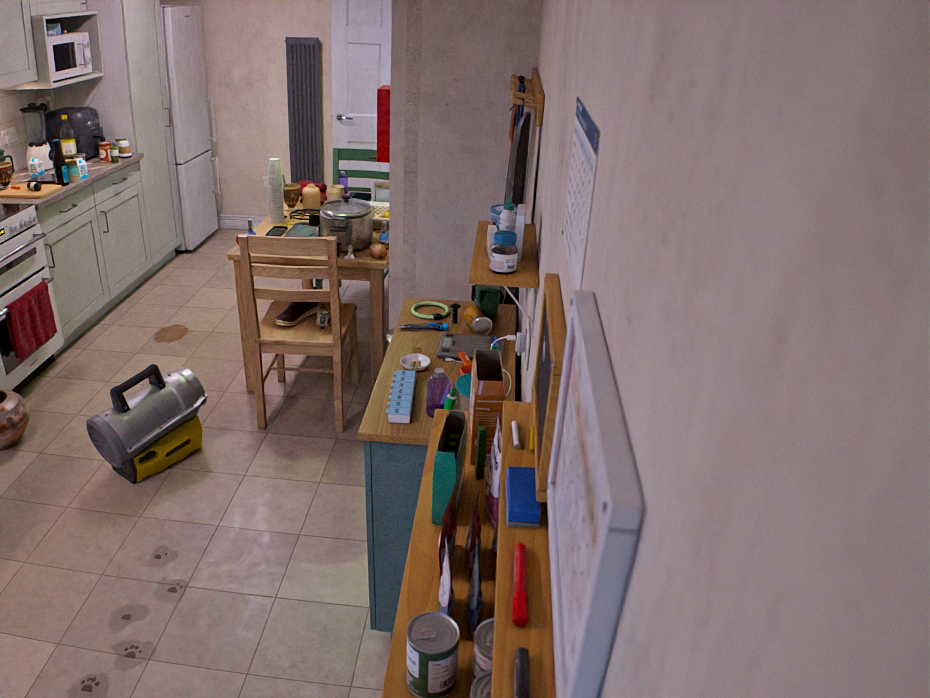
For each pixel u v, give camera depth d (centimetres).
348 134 536.9
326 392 364.5
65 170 364.7
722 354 30.0
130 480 288.7
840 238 19.7
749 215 27.6
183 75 480.6
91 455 304.8
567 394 74.4
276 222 366.0
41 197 346.2
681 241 38.2
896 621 15.2
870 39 18.0
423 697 99.4
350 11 494.8
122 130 436.6
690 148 37.2
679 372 36.9
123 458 275.8
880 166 17.5
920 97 15.6
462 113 278.9
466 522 134.6
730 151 30.4
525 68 269.3
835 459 19.2
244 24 512.5
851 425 18.4
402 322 241.5
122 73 419.2
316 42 510.4
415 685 98.9
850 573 17.7
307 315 335.8
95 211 399.9
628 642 43.0
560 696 55.9
